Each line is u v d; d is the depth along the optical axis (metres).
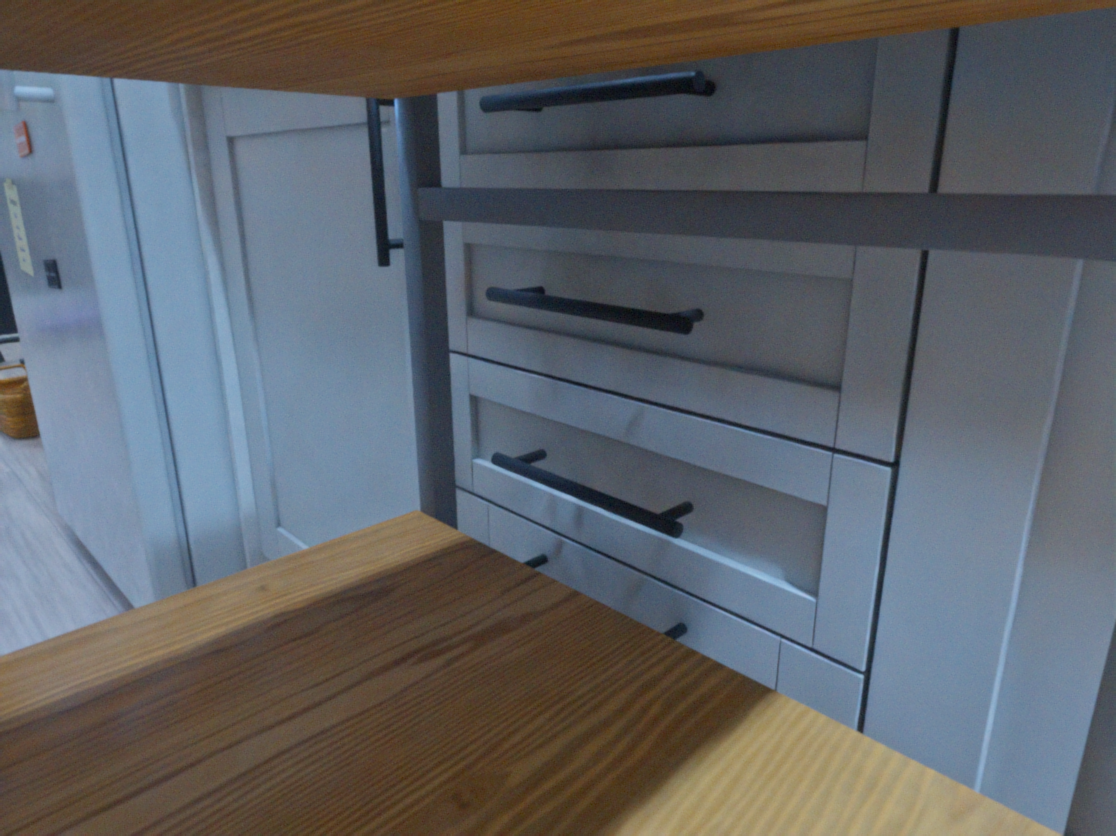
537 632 0.474
